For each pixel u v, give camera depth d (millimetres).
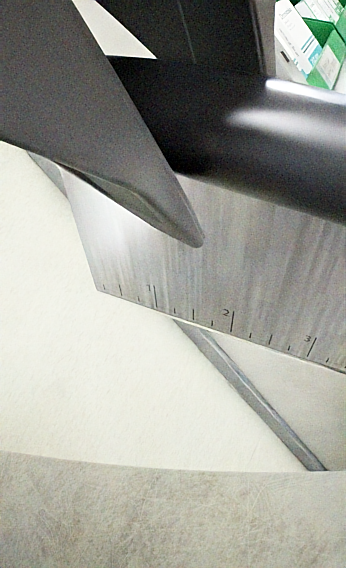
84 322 639
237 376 780
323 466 898
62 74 53
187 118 82
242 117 79
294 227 105
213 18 84
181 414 717
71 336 619
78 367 615
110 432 623
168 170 80
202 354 780
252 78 82
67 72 53
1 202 592
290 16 606
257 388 802
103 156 65
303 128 76
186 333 757
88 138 61
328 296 120
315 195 80
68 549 209
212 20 84
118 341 670
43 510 248
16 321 570
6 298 567
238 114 79
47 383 578
